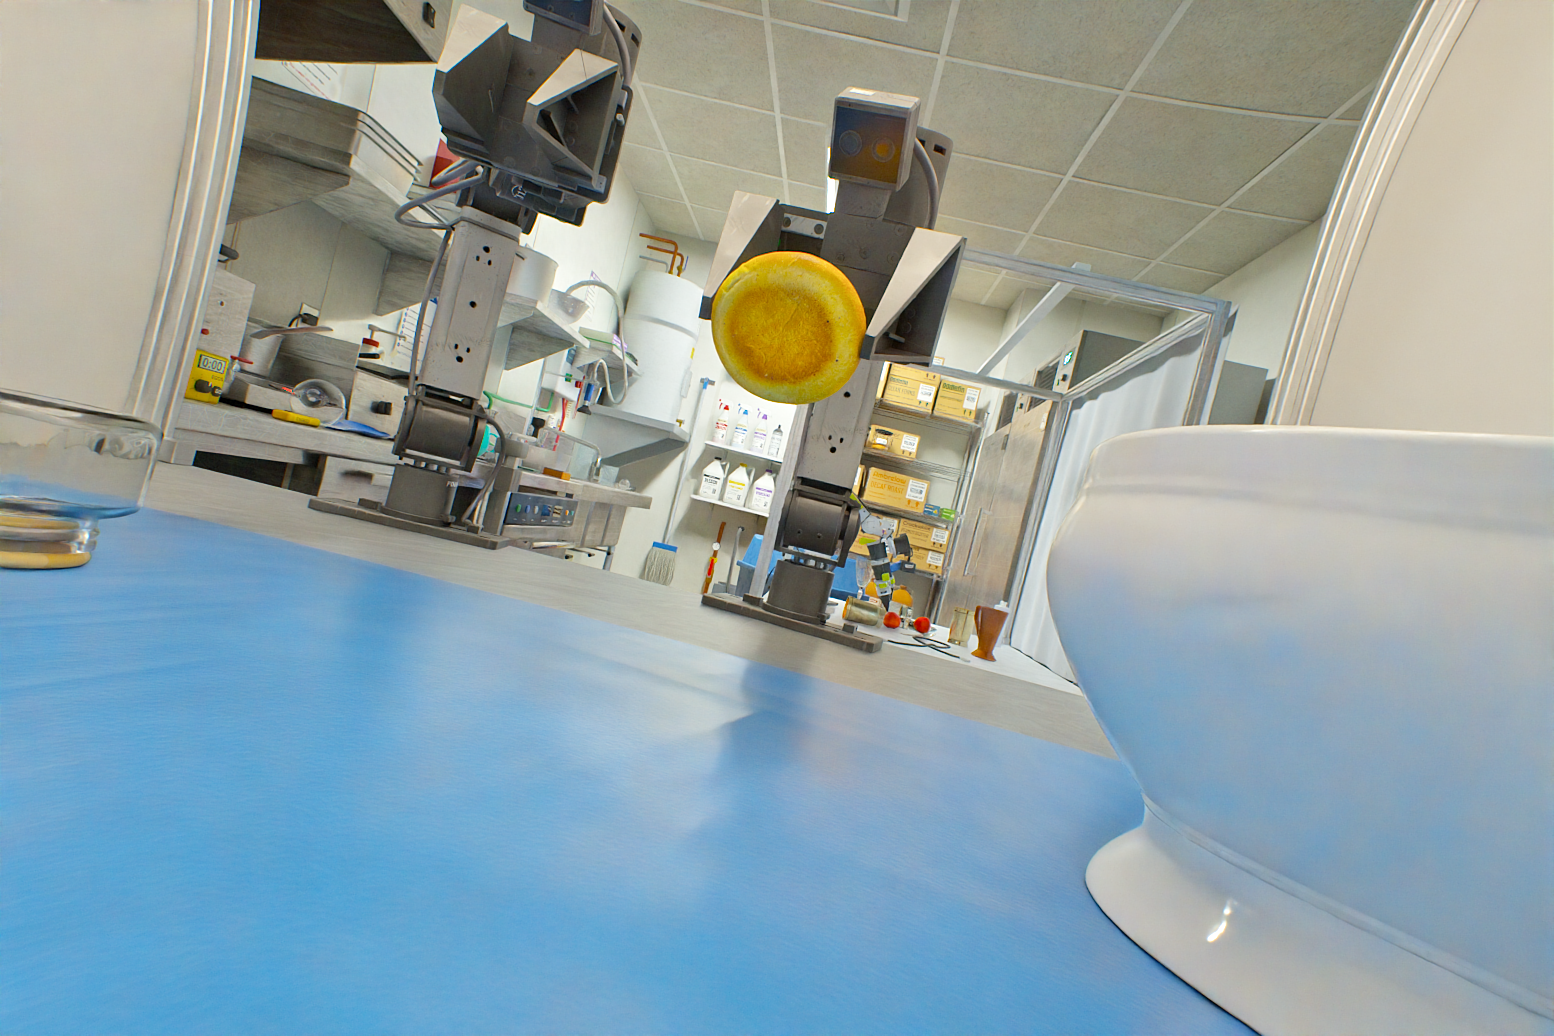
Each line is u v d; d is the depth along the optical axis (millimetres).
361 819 214
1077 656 283
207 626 352
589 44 560
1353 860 218
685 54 3130
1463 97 819
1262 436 223
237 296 1512
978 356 5104
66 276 878
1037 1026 198
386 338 2672
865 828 299
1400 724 194
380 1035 144
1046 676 2283
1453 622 187
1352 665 197
